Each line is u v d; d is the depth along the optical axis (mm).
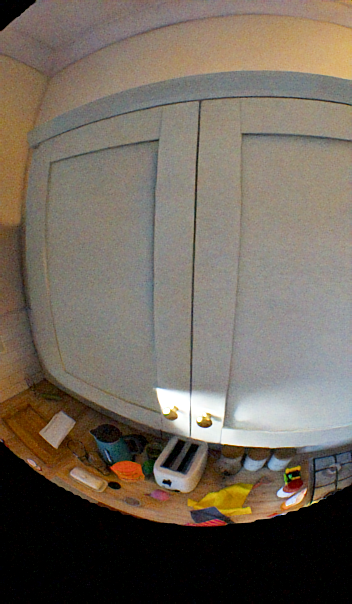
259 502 304
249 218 338
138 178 384
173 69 700
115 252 402
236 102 327
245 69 632
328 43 533
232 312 341
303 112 300
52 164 450
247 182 337
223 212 340
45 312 466
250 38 616
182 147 353
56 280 454
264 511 216
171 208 361
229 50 641
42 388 884
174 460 543
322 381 309
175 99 352
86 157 417
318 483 320
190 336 361
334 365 304
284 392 328
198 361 359
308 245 316
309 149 309
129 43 754
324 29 525
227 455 568
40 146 457
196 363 360
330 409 301
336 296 305
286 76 285
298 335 322
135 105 372
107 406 432
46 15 396
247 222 339
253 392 343
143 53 734
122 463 429
